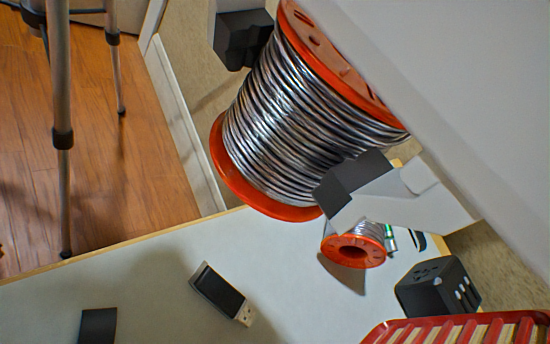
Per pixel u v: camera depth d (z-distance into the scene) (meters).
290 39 0.076
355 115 0.080
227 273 0.232
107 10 0.573
